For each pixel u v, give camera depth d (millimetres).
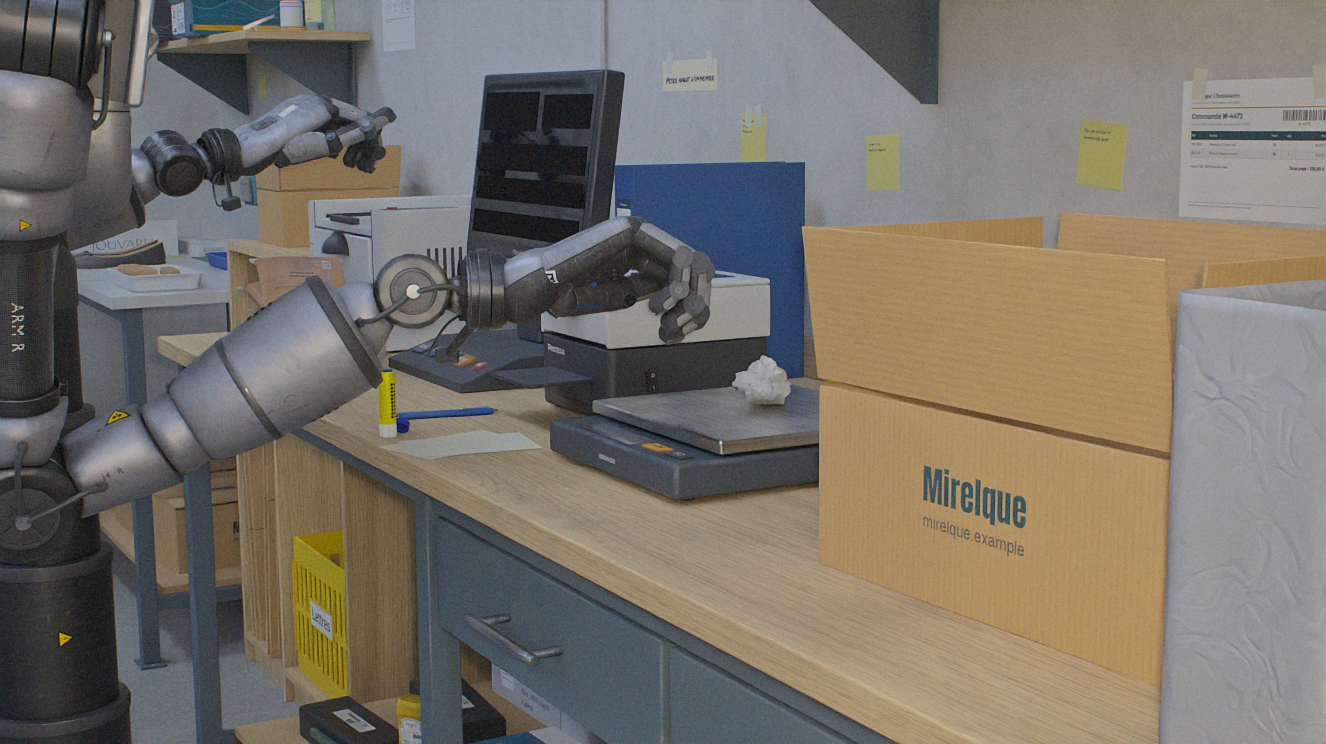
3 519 1748
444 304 1850
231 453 1834
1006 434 1292
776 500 1753
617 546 1573
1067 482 1242
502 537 1836
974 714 1134
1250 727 980
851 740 1291
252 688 3887
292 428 1843
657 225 2393
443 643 2044
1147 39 1927
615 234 1867
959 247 1290
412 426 2171
